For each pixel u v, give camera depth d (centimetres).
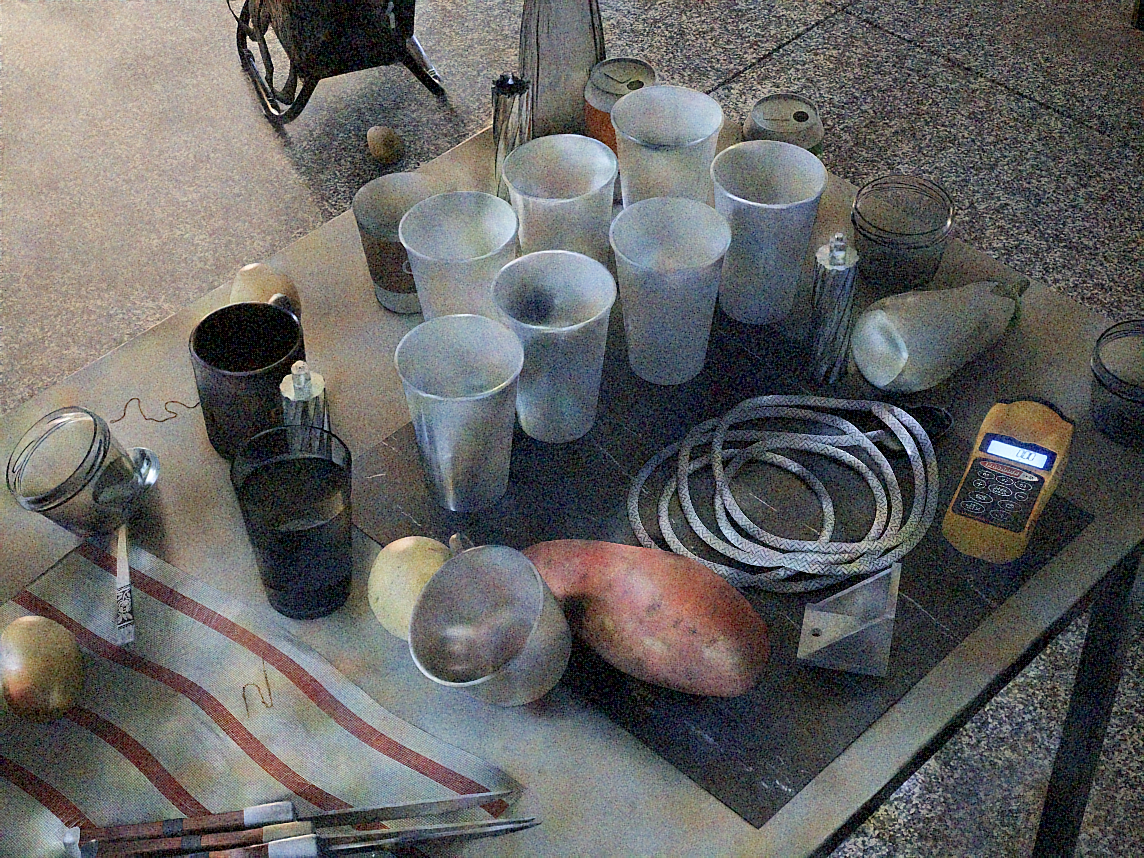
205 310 165.5
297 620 141.5
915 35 326.8
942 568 143.9
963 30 327.7
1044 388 157.5
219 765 132.5
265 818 124.5
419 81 319.3
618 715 134.9
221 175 302.3
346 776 131.7
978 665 137.8
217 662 138.7
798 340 161.9
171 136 309.5
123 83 319.9
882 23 329.4
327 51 299.8
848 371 159.2
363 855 127.4
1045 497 144.5
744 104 313.6
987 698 137.5
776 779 131.0
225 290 167.3
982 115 310.7
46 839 128.5
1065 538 145.8
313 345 162.3
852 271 149.9
